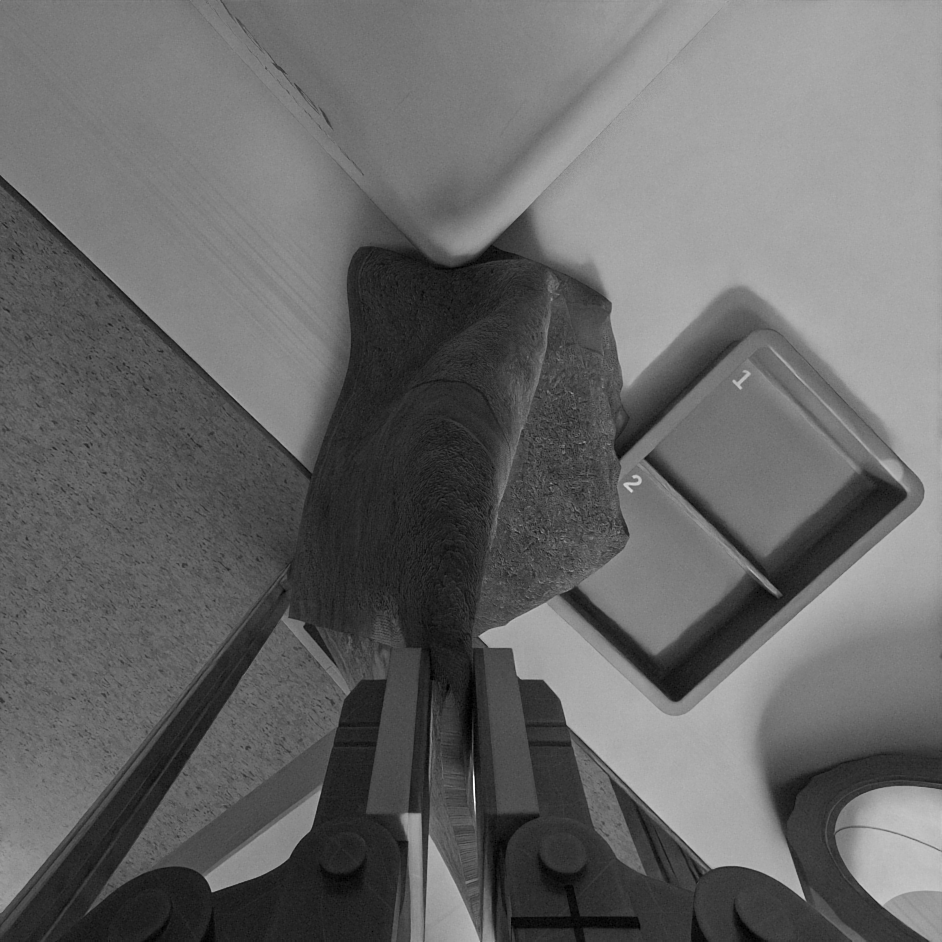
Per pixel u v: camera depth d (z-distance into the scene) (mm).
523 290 226
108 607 1215
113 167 277
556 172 236
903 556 309
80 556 1198
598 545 257
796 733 324
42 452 1164
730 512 301
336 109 157
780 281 287
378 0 131
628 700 321
